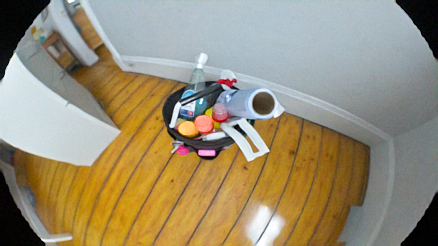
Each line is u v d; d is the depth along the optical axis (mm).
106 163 566
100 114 607
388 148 432
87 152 500
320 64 377
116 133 634
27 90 119
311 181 536
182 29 443
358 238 264
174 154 607
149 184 531
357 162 563
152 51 640
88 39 1044
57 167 507
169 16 381
